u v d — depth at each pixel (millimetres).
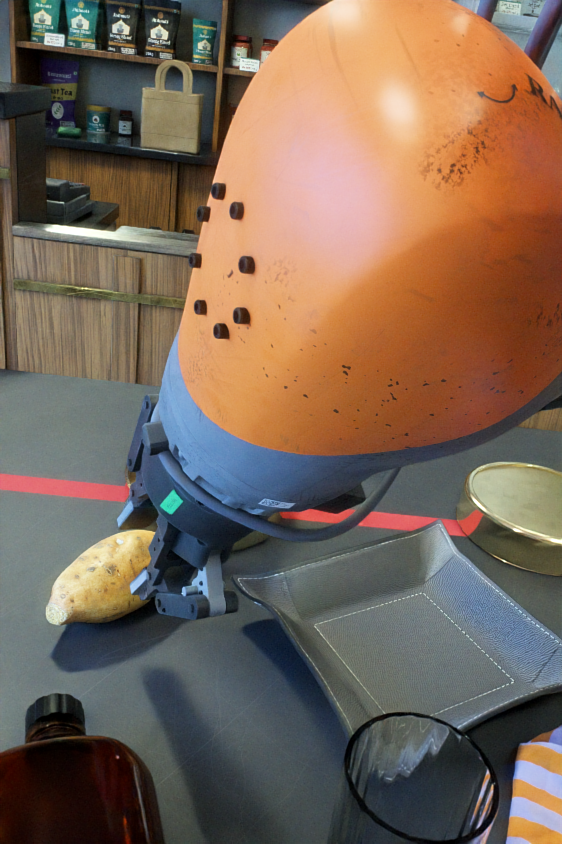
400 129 175
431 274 180
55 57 2985
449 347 197
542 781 420
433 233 175
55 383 849
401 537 594
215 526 358
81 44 2778
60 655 482
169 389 302
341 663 501
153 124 2710
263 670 492
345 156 181
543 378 224
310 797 411
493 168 174
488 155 174
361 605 557
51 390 831
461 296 185
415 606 564
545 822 395
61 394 825
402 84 177
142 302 992
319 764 431
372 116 178
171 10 2745
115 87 3031
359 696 476
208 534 366
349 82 183
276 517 624
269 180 200
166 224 2850
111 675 472
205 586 391
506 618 537
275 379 225
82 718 410
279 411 237
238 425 262
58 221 1307
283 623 485
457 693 489
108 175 2774
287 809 402
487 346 199
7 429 740
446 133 173
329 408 225
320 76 189
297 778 420
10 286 991
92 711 445
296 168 191
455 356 199
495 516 636
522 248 182
